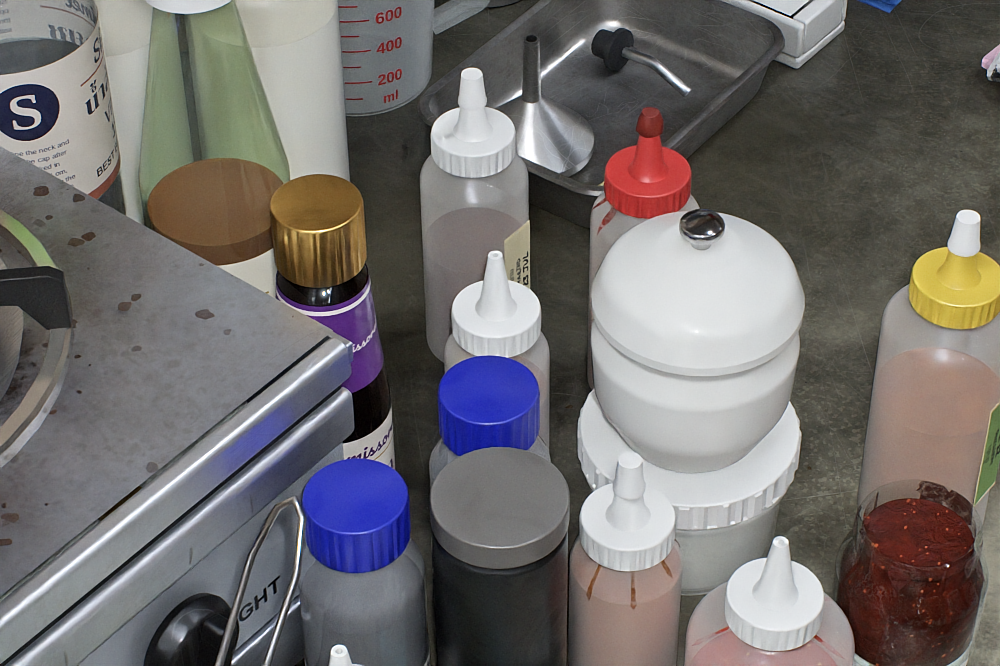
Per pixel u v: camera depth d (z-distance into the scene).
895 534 1.121
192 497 0.988
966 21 1.580
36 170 1.133
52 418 1.004
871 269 1.389
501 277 1.156
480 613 1.040
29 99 1.160
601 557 1.086
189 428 0.999
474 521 1.020
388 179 1.458
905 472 1.181
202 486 0.991
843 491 1.253
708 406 1.100
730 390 1.099
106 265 1.080
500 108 1.465
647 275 1.093
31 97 1.160
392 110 1.512
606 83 1.529
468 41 1.568
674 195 1.205
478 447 1.069
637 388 1.107
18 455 0.988
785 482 1.162
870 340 1.342
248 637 1.100
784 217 1.426
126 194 1.330
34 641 0.950
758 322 1.082
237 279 1.071
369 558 1.020
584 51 1.557
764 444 1.170
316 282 1.074
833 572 1.210
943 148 1.476
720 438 1.117
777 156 1.471
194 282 1.070
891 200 1.437
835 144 1.480
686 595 1.199
